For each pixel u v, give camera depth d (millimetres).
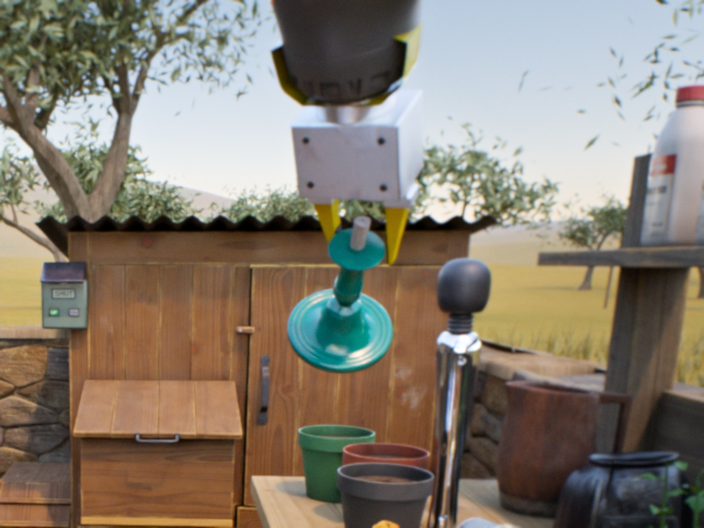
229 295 2547
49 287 2542
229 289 2543
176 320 2574
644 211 1305
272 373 2570
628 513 1065
